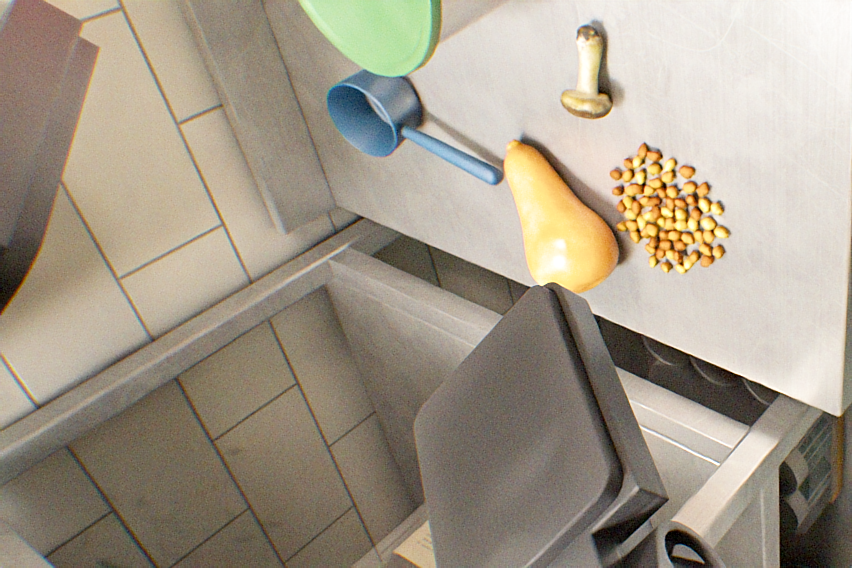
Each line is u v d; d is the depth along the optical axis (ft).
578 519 0.327
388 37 1.702
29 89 0.234
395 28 1.675
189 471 2.911
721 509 2.064
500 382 0.393
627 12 1.809
